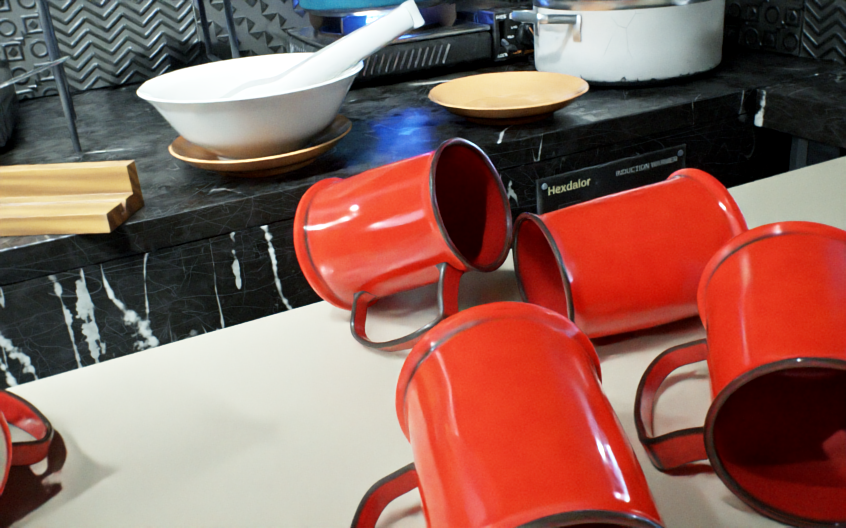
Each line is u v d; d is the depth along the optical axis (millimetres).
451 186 489
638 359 421
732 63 973
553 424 247
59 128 943
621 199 426
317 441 377
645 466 341
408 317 488
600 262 397
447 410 271
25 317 587
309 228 467
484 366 279
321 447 372
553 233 404
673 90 862
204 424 398
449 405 272
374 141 764
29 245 573
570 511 211
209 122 626
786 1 973
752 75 900
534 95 856
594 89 900
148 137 860
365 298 471
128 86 1188
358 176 470
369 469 354
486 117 755
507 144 728
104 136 882
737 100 839
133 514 339
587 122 764
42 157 815
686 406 379
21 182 624
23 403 407
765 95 830
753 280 336
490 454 241
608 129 775
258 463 365
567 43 896
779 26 991
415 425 291
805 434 342
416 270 436
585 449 239
